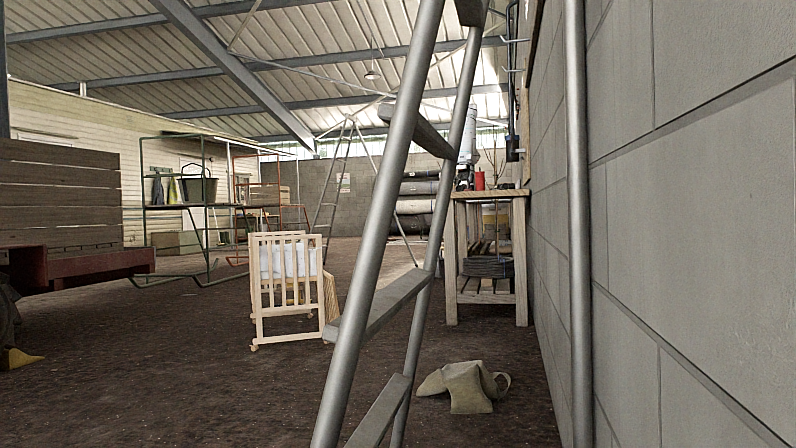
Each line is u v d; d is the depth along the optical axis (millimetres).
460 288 3244
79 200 3224
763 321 286
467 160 3281
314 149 15575
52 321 3747
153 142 10277
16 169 2812
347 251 9509
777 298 270
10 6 9794
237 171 13465
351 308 630
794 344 255
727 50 321
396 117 650
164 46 11071
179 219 11037
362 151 15622
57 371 2480
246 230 13117
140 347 2895
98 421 1842
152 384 2237
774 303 273
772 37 267
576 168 867
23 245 2546
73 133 8370
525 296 3063
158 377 2334
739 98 307
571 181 872
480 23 1102
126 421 1834
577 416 883
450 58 11398
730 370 331
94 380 2320
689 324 405
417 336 1302
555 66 1398
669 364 460
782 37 257
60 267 3021
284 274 2763
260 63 11624
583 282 871
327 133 15451
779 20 259
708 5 349
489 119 14356
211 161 12253
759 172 285
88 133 8684
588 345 876
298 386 2147
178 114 14330
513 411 1804
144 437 1694
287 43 10869
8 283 2702
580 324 874
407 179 14980
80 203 3231
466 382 1810
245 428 1740
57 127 8076
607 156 716
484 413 1796
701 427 385
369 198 15253
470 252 5512
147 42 10931
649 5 489
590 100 844
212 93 13240
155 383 2250
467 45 1143
